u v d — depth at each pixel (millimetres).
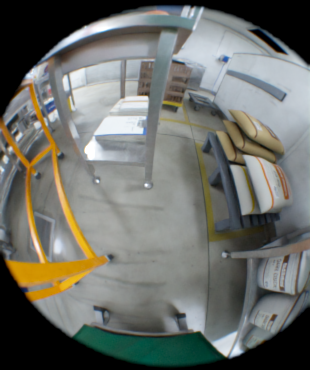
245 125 512
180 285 490
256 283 314
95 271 427
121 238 571
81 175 694
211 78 2407
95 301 309
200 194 814
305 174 415
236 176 607
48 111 622
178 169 885
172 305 408
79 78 1726
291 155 544
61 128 910
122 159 531
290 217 530
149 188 755
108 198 667
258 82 648
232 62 933
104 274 435
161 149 958
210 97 2473
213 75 2288
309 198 370
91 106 1249
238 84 1032
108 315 263
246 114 536
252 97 863
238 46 964
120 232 586
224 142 748
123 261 507
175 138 1071
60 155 673
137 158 550
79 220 548
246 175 577
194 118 1401
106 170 759
